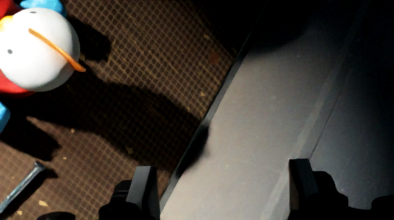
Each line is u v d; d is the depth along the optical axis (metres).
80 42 0.510
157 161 0.563
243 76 0.604
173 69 0.570
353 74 0.529
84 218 0.519
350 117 0.506
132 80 0.543
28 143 0.486
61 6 0.464
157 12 0.556
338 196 0.222
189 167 0.576
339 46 0.556
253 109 0.572
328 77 0.543
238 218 0.512
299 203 0.229
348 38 0.557
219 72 0.603
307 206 0.216
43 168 0.486
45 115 0.494
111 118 0.532
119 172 0.539
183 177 0.573
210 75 0.597
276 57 0.593
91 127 0.520
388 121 0.483
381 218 0.208
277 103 0.559
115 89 0.533
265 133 0.547
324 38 0.572
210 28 0.594
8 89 0.441
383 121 0.485
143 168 0.260
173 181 0.577
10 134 0.476
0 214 0.473
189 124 0.584
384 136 0.477
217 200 0.535
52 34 0.398
